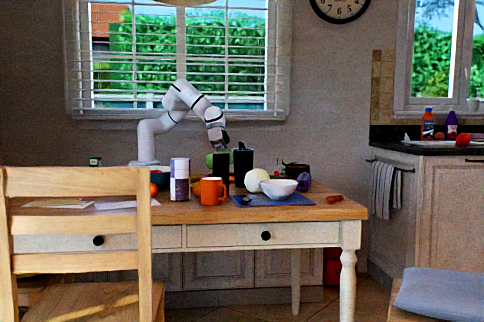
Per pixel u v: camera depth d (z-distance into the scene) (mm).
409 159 2609
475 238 2586
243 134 2986
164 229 1604
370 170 3127
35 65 2777
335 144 3075
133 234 1591
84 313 1487
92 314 1479
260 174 1918
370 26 3022
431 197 2526
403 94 3081
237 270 2620
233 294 2618
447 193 2536
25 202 1713
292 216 1621
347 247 1680
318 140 3057
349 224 1671
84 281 2517
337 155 3085
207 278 2598
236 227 1637
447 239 2565
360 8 2984
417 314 1506
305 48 2981
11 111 2786
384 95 3073
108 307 1531
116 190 1253
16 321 1317
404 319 1469
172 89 2097
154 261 2545
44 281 1761
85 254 1281
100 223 1268
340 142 3078
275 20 2785
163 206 1659
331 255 2910
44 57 2779
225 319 2458
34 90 2791
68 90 2796
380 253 3003
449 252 2574
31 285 1722
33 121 2808
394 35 3050
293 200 1757
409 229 2625
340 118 3061
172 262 2557
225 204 1702
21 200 1749
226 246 1643
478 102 3144
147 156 2222
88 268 1286
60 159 2852
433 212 2548
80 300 1587
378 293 2831
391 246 2831
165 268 2564
